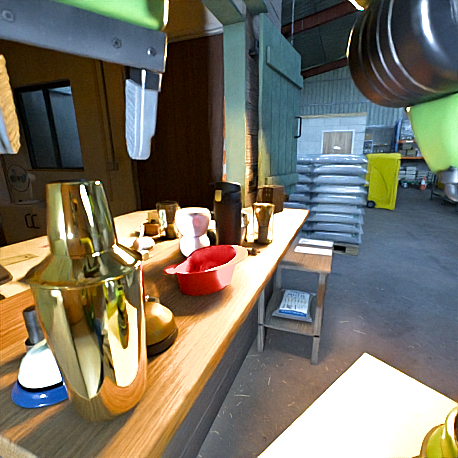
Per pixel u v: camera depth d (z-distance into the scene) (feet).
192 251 2.014
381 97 0.478
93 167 7.650
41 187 8.700
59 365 0.712
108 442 0.747
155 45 0.475
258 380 4.640
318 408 1.445
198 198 6.874
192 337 1.192
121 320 0.711
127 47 0.458
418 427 1.338
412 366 4.890
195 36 5.752
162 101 6.530
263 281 1.766
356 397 1.509
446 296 7.357
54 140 8.146
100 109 7.006
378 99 0.491
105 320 0.678
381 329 5.979
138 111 0.542
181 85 6.246
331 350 5.348
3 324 1.290
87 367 0.699
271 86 4.128
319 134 28.508
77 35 0.421
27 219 7.490
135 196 7.411
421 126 0.462
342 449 1.240
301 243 5.696
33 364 0.873
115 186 7.533
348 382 1.612
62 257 0.662
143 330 0.812
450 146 0.424
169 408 0.848
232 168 4.171
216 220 1.981
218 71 5.852
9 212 7.713
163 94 6.471
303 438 1.290
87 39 0.429
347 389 1.563
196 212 1.948
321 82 42.787
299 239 5.994
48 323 0.658
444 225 15.023
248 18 3.669
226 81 3.853
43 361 0.879
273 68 4.077
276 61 4.036
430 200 23.762
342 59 40.420
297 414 4.004
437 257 10.236
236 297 1.537
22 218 7.562
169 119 6.588
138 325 0.775
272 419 3.932
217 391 3.863
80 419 0.814
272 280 6.712
